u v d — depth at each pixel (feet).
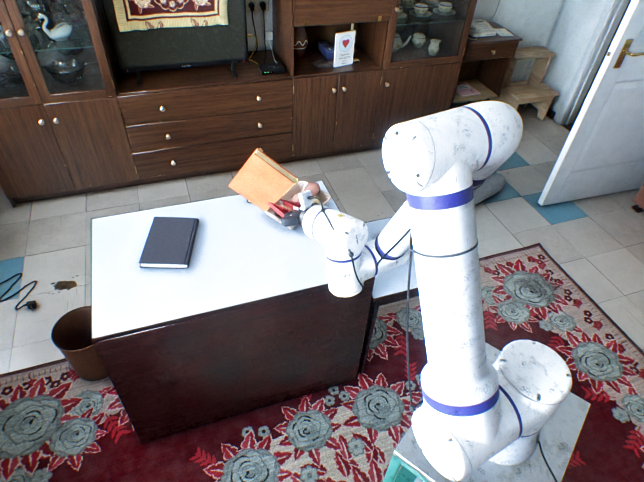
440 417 3.118
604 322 7.863
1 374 6.577
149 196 9.640
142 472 5.742
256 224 5.762
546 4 11.902
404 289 5.782
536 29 12.306
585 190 10.213
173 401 5.595
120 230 5.550
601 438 6.384
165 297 4.859
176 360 5.093
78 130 8.536
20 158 8.515
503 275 8.531
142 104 8.619
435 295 2.852
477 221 9.643
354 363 6.487
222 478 5.743
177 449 5.965
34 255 8.275
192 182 10.066
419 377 6.911
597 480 5.975
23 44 7.367
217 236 5.568
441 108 11.066
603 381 7.035
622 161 9.976
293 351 5.763
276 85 9.267
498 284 8.361
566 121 12.849
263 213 5.920
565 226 9.685
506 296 8.164
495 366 3.531
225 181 10.157
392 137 2.610
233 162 10.104
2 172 8.571
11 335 7.067
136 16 8.054
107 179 9.368
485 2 11.281
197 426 6.171
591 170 9.816
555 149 11.905
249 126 9.662
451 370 3.005
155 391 5.338
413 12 9.883
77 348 6.720
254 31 9.891
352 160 11.025
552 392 3.304
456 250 2.711
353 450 6.080
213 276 5.106
